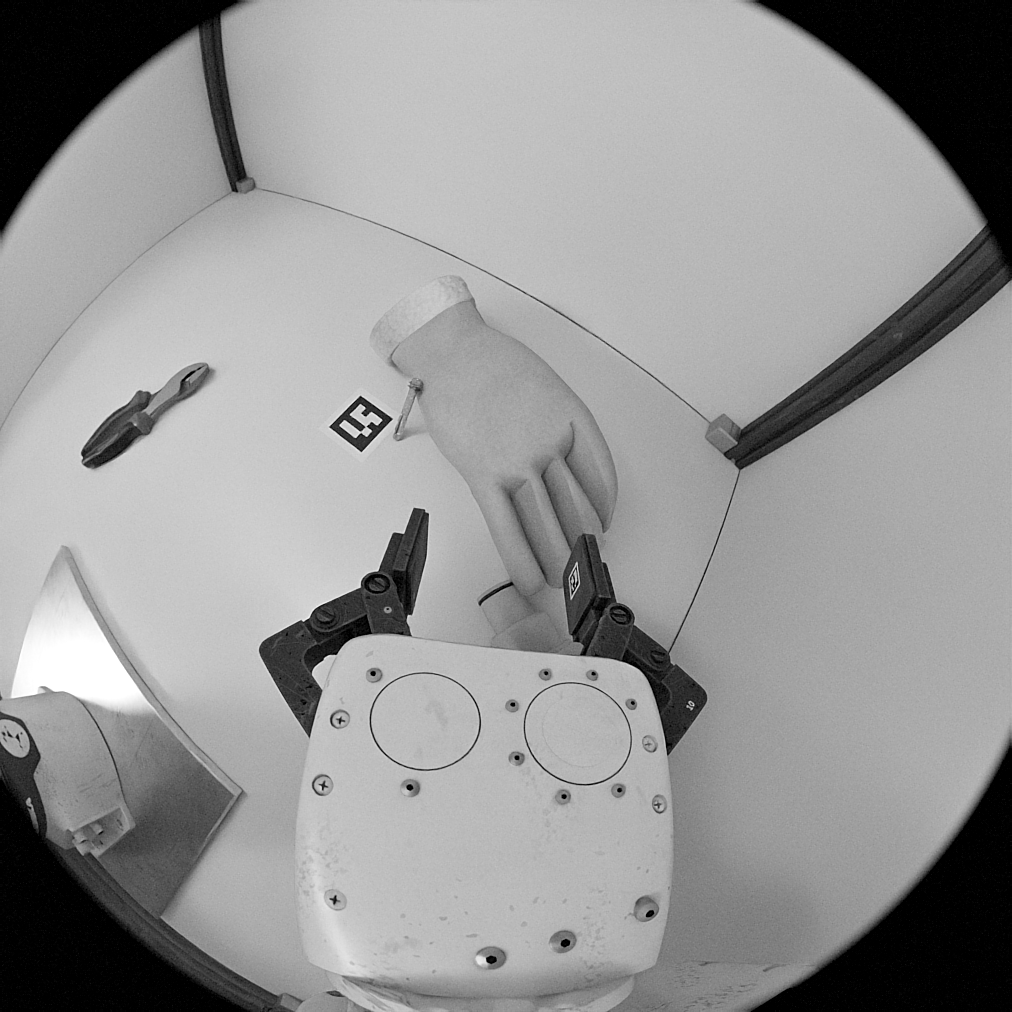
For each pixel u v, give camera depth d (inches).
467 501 11.61
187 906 4.19
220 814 6.47
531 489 9.34
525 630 8.94
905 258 3.93
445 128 9.15
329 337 12.73
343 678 3.32
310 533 10.45
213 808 6.48
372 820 2.17
